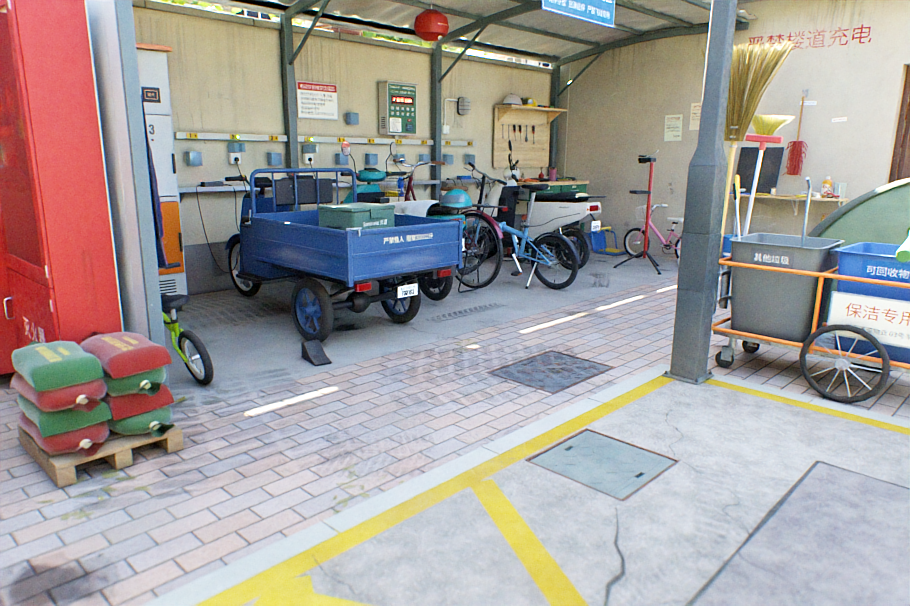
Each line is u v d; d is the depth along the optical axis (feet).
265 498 7.545
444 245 13.568
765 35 22.057
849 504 7.595
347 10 19.298
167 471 8.147
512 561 6.446
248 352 12.929
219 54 17.373
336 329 14.657
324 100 19.847
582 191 27.037
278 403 10.360
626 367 12.335
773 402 10.695
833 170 21.280
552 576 6.226
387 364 12.316
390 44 21.192
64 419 7.852
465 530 6.960
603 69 26.392
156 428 8.432
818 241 12.277
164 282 15.574
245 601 5.829
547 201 22.274
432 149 23.300
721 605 5.862
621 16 22.277
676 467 8.428
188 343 13.471
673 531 7.000
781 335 11.607
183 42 16.664
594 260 24.595
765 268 11.326
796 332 11.431
